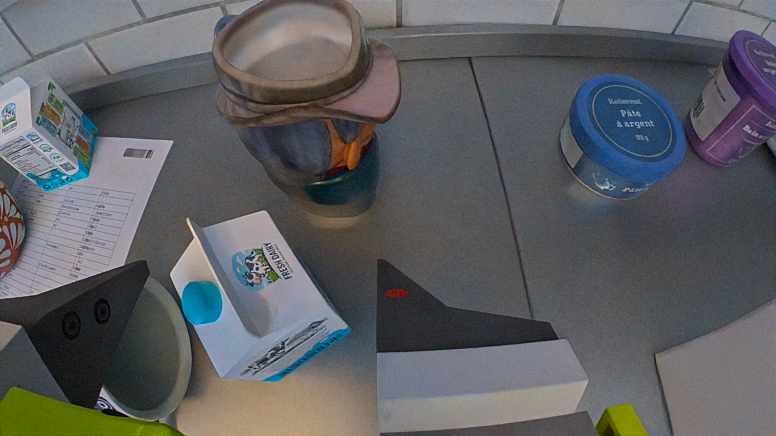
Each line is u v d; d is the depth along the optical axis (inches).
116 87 12.63
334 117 6.11
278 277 6.59
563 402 2.46
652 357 8.90
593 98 10.46
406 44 12.92
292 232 10.77
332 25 7.72
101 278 4.12
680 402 8.18
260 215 7.32
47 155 10.11
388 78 7.23
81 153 11.49
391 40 12.70
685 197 11.00
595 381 8.75
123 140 12.48
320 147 7.77
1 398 2.08
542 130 12.17
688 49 13.14
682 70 13.66
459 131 12.18
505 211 10.92
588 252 10.31
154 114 12.96
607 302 9.65
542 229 10.65
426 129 12.23
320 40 8.31
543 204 11.00
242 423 8.50
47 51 10.89
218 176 11.65
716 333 8.88
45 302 3.21
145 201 11.31
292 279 6.68
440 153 11.82
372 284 10.08
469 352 2.70
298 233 10.75
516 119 12.38
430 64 13.53
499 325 3.10
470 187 11.28
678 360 8.66
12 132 8.77
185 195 11.38
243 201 11.23
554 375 2.44
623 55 13.66
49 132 9.75
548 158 11.69
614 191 10.61
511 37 12.85
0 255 9.18
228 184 11.51
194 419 8.49
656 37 12.84
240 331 5.90
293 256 7.02
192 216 11.05
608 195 10.88
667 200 10.97
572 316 9.54
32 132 9.05
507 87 13.01
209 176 11.66
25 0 8.58
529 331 3.00
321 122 7.39
